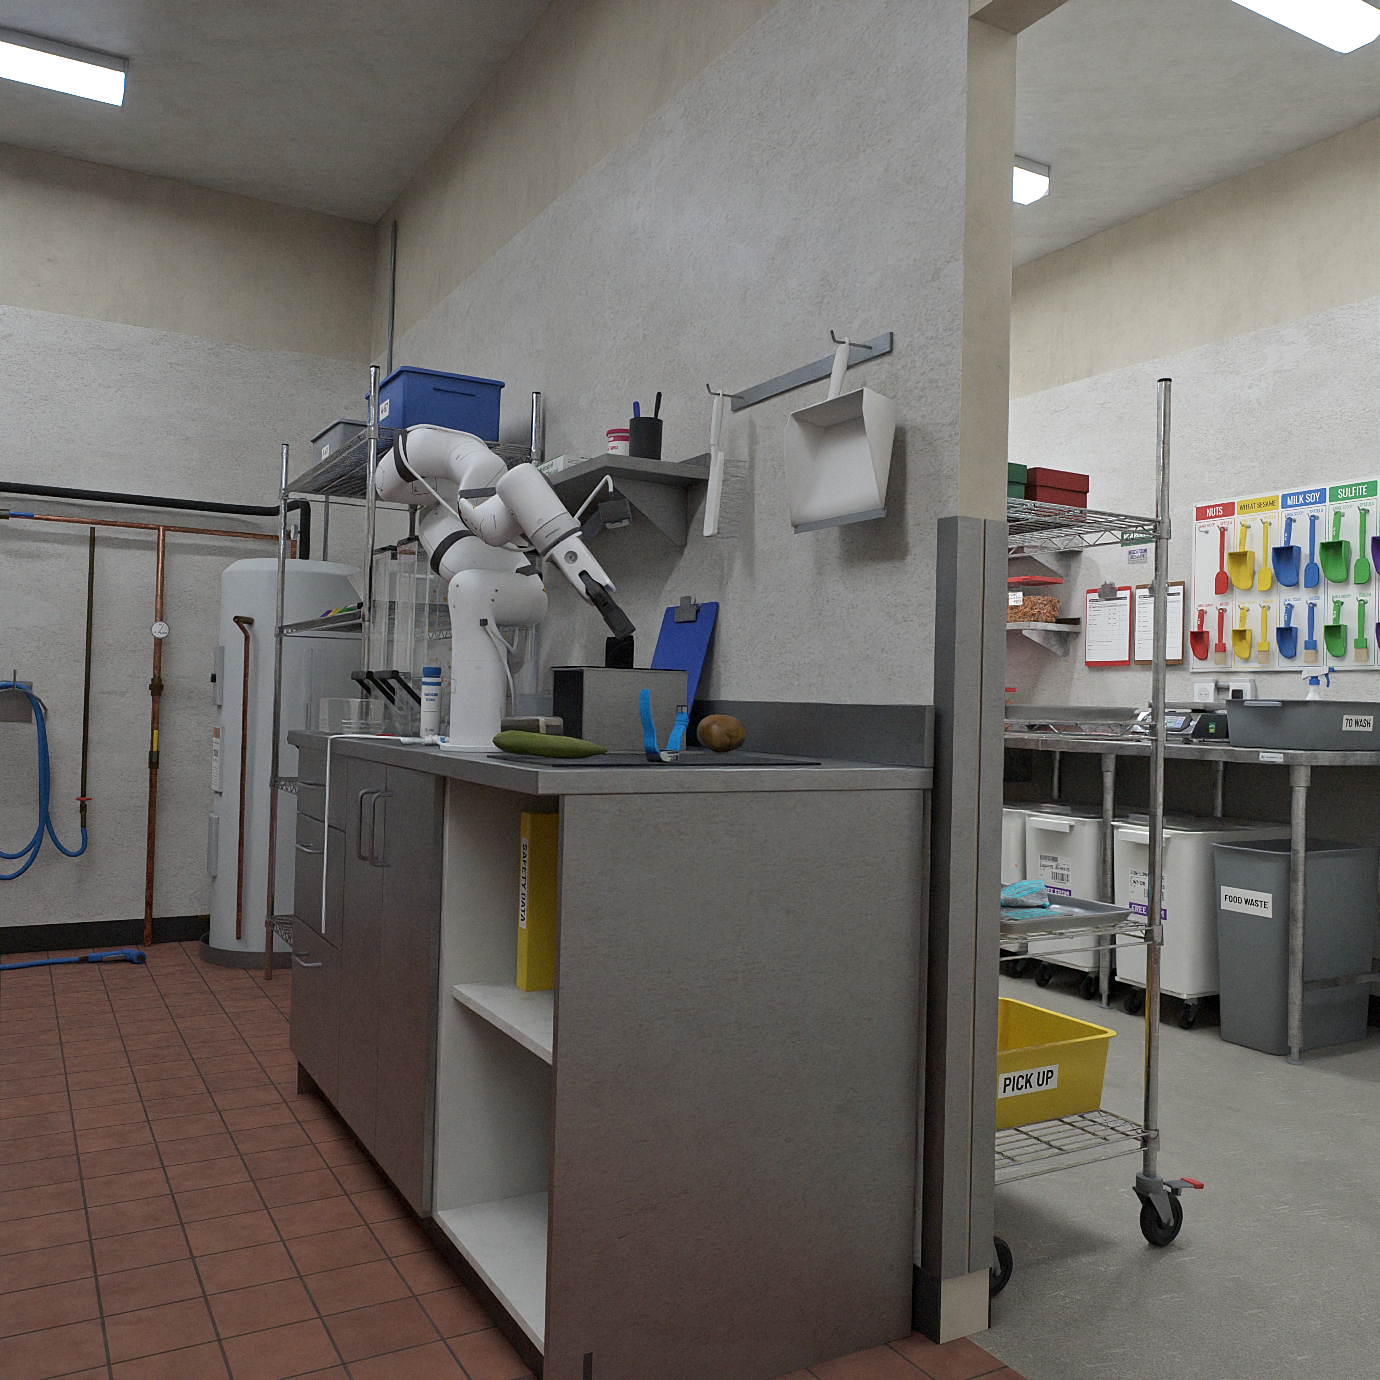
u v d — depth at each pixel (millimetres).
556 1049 1610
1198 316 4587
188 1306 1937
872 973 1870
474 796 2054
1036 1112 2258
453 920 2035
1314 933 3594
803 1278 1804
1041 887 2471
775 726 2283
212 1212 2289
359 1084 2395
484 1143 2061
